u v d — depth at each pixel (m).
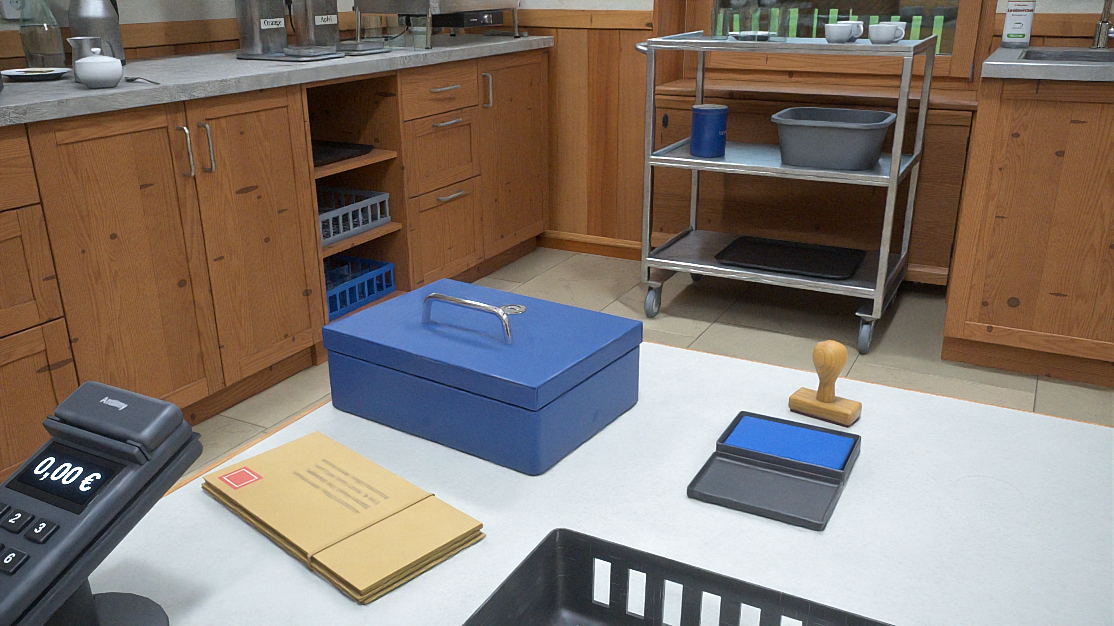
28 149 1.906
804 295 3.460
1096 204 2.501
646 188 3.096
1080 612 0.614
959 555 0.674
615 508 0.736
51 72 2.340
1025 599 0.627
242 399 2.641
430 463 0.806
